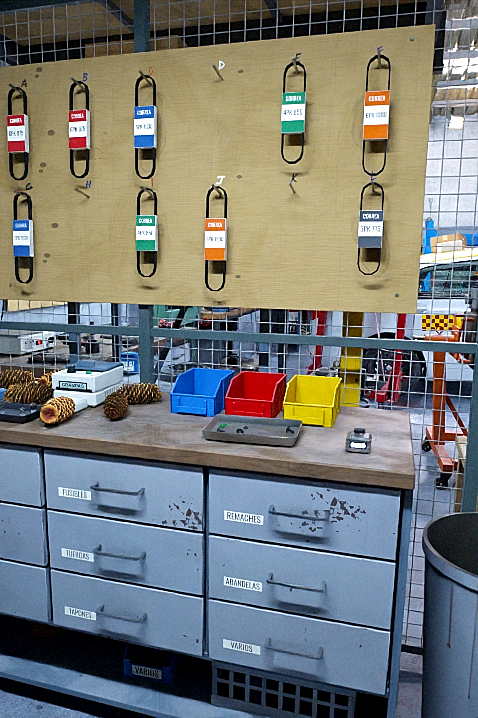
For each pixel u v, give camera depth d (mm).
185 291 1833
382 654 1303
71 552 1504
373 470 1219
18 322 2071
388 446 1370
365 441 1304
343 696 1596
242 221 1741
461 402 5467
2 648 1783
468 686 1406
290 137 1658
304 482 1284
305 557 1315
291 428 1480
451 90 11041
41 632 1834
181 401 1634
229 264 1776
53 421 1474
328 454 1308
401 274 1636
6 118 1908
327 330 5720
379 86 1567
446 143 12747
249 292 1773
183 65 1710
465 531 1686
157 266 1845
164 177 1787
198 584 1410
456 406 5311
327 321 5707
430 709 1538
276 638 1374
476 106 11927
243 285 1775
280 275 1737
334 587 1308
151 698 1588
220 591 1395
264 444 1371
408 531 1256
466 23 8147
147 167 1797
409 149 1573
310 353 5979
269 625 1373
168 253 1827
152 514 1412
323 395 1711
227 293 1794
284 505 1308
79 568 1506
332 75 1596
